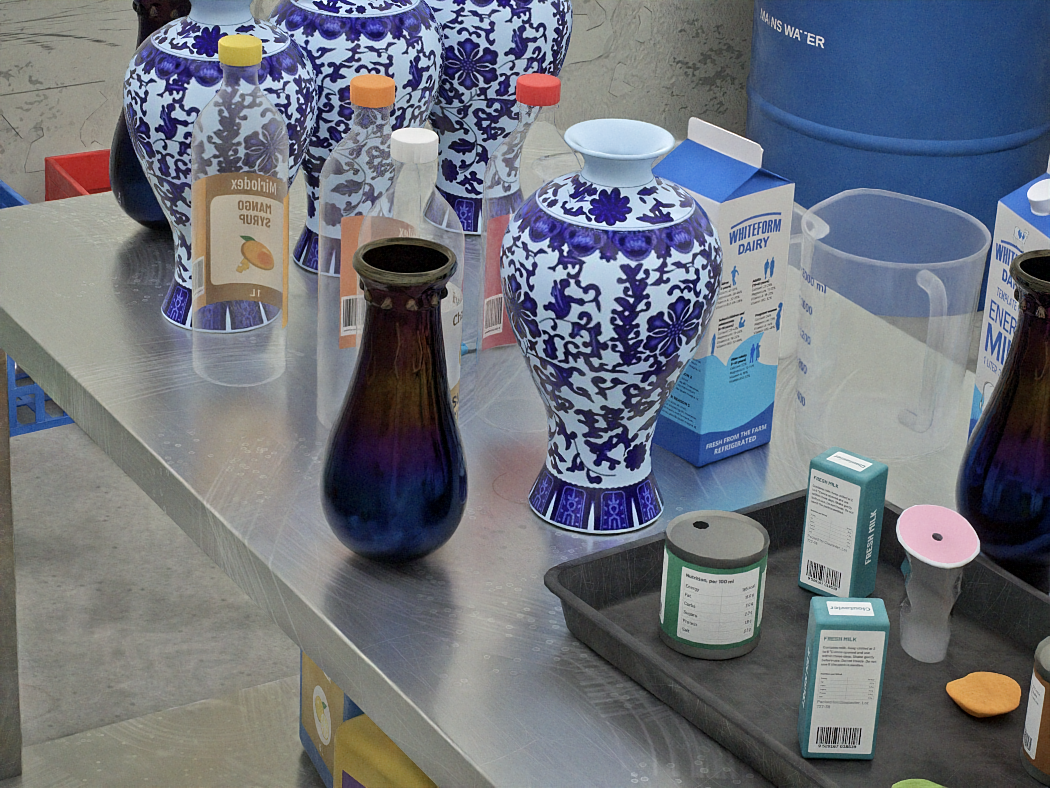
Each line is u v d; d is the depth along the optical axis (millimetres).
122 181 2506
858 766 1767
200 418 2196
